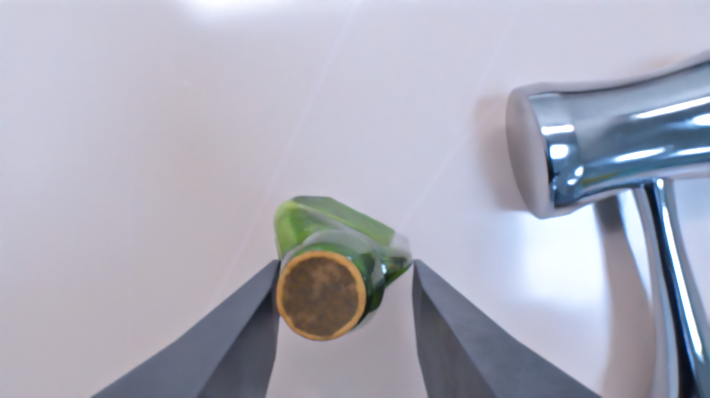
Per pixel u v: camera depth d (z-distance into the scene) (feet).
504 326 0.546
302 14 0.560
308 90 0.560
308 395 0.560
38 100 0.580
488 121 0.547
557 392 0.250
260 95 0.563
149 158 0.571
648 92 0.437
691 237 0.533
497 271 0.546
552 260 0.543
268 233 0.563
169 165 0.570
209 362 0.270
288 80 0.561
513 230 0.545
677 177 0.458
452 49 0.550
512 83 0.545
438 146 0.551
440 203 0.550
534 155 0.451
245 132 0.564
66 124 0.578
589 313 0.540
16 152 0.582
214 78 0.567
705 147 0.433
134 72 0.573
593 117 0.427
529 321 0.544
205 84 0.567
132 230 0.573
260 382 0.346
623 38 0.538
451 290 0.355
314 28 0.559
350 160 0.557
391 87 0.554
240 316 0.317
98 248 0.575
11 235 0.582
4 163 0.582
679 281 0.460
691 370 0.453
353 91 0.557
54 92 0.579
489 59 0.547
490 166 0.547
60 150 0.578
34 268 0.580
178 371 0.262
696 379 0.450
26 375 0.581
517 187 0.545
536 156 0.446
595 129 0.425
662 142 0.430
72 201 0.577
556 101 0.432
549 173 0.426
